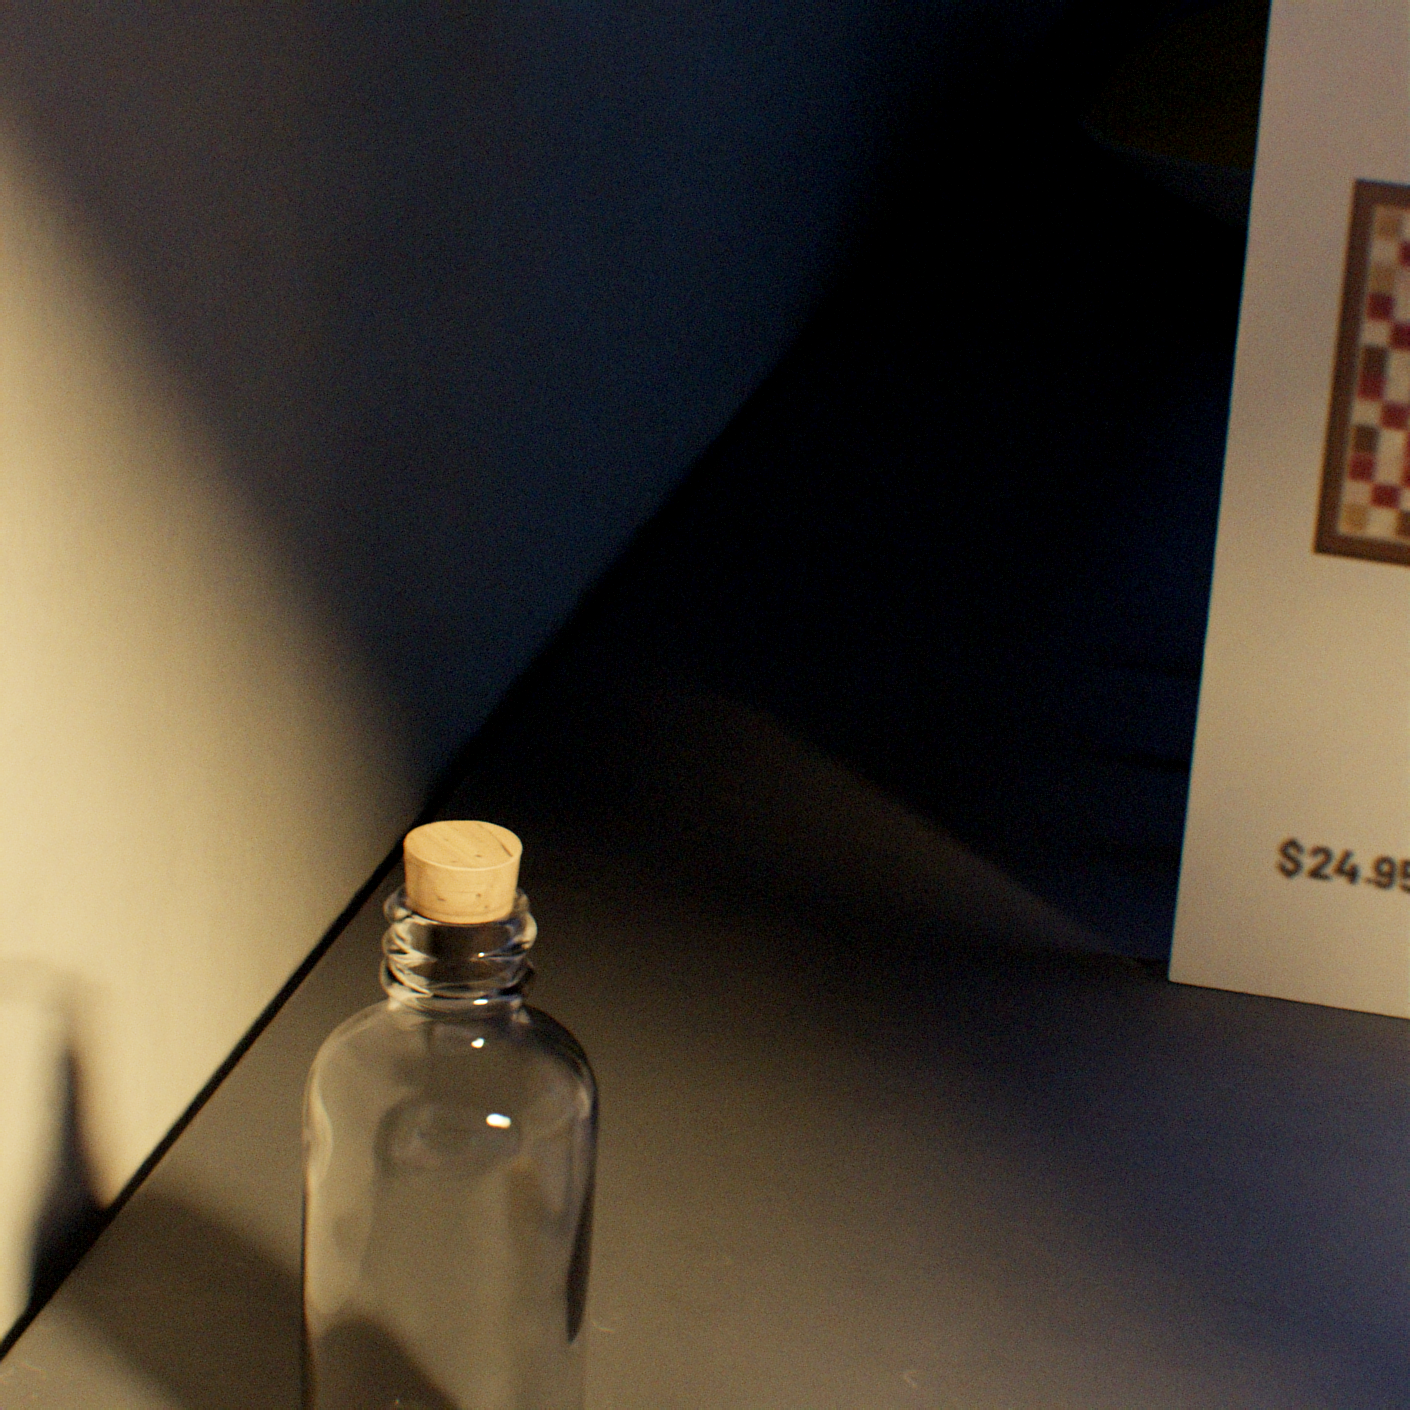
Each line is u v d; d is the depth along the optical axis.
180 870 0.685
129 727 0.652
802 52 1.060
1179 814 0.824
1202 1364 0.633
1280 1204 0.681
